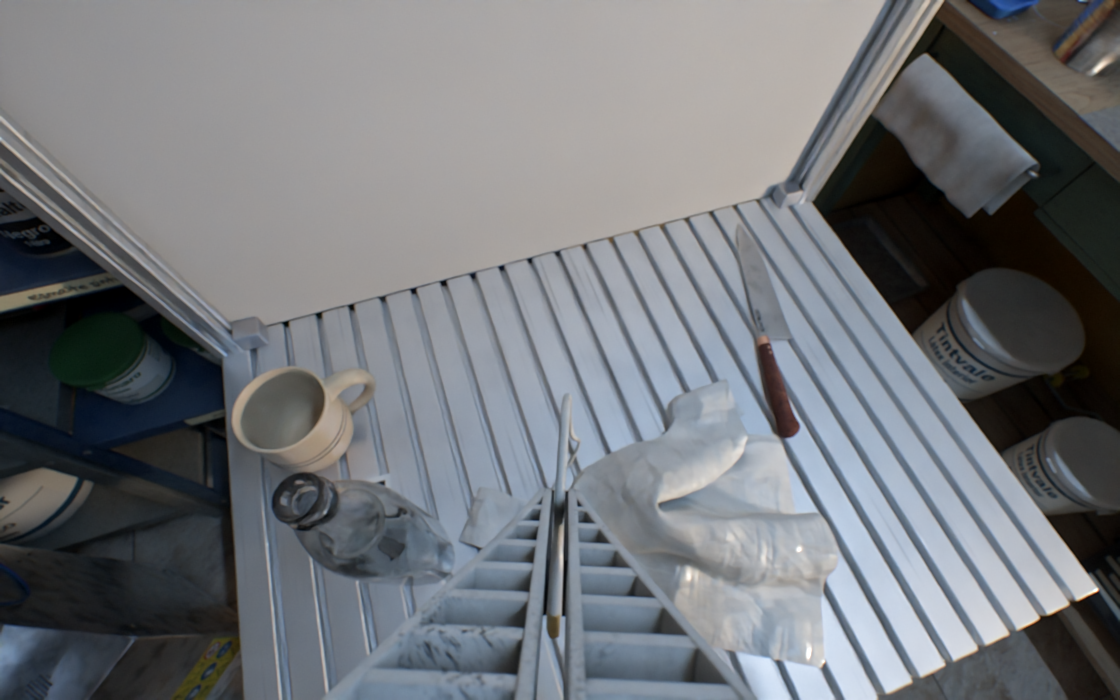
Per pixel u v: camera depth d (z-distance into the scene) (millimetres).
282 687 478
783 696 487
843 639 512
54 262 570
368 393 557
